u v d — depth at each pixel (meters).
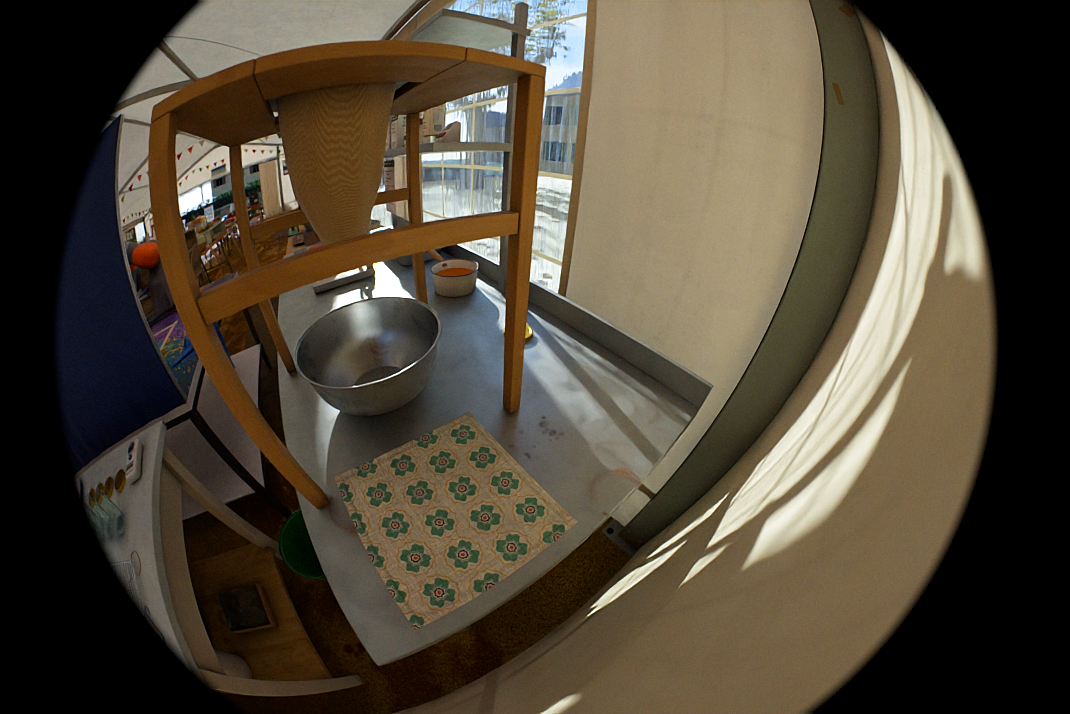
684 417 0.499
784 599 0.086
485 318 0.737
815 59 0.136
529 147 0.267
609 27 0.414
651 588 0.398
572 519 0.343
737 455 0.540
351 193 0.282
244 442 0.911
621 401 0.531
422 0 0.718
